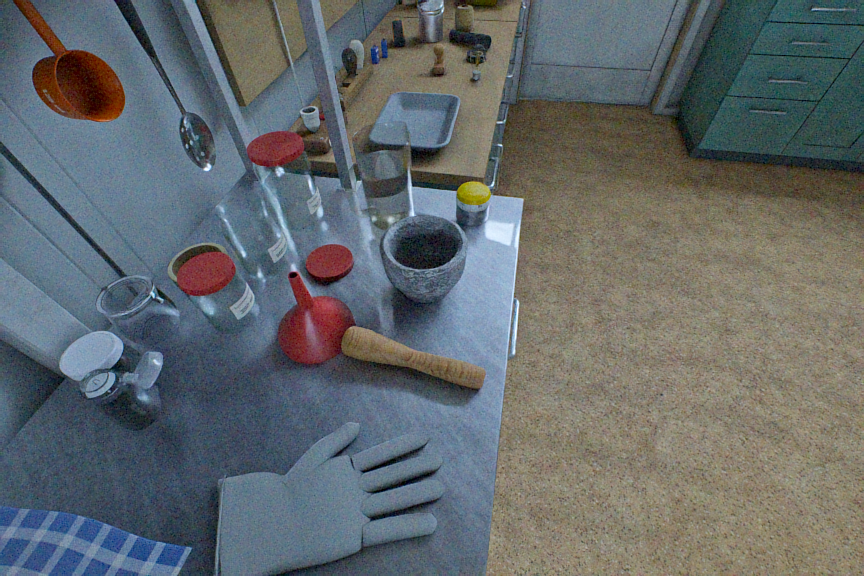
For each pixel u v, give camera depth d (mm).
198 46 644
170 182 751
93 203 617
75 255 601
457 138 953
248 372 546
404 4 1641
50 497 451
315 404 514
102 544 415
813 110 2024
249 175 837
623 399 1434
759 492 1230
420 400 513
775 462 1284
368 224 738
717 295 1726
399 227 596
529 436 1358
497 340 569
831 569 1102
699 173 2298
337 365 549
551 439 1350
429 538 415
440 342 569
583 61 2697
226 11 736
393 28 1302
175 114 740
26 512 437
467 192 692
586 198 2178
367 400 515
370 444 479
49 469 470
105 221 640
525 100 2934
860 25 1743
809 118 2055
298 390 527
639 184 2246
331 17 1125
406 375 537
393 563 402
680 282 1778
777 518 1184
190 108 772
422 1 1290
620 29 2517
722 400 1422
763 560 1119
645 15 2436
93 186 612
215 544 417
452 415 499
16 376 548
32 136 527
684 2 2341
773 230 1977
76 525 427
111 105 484
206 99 808
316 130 929
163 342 582
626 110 2797
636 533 1169
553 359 1546
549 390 1464
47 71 418
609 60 2660
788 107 2037
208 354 566
